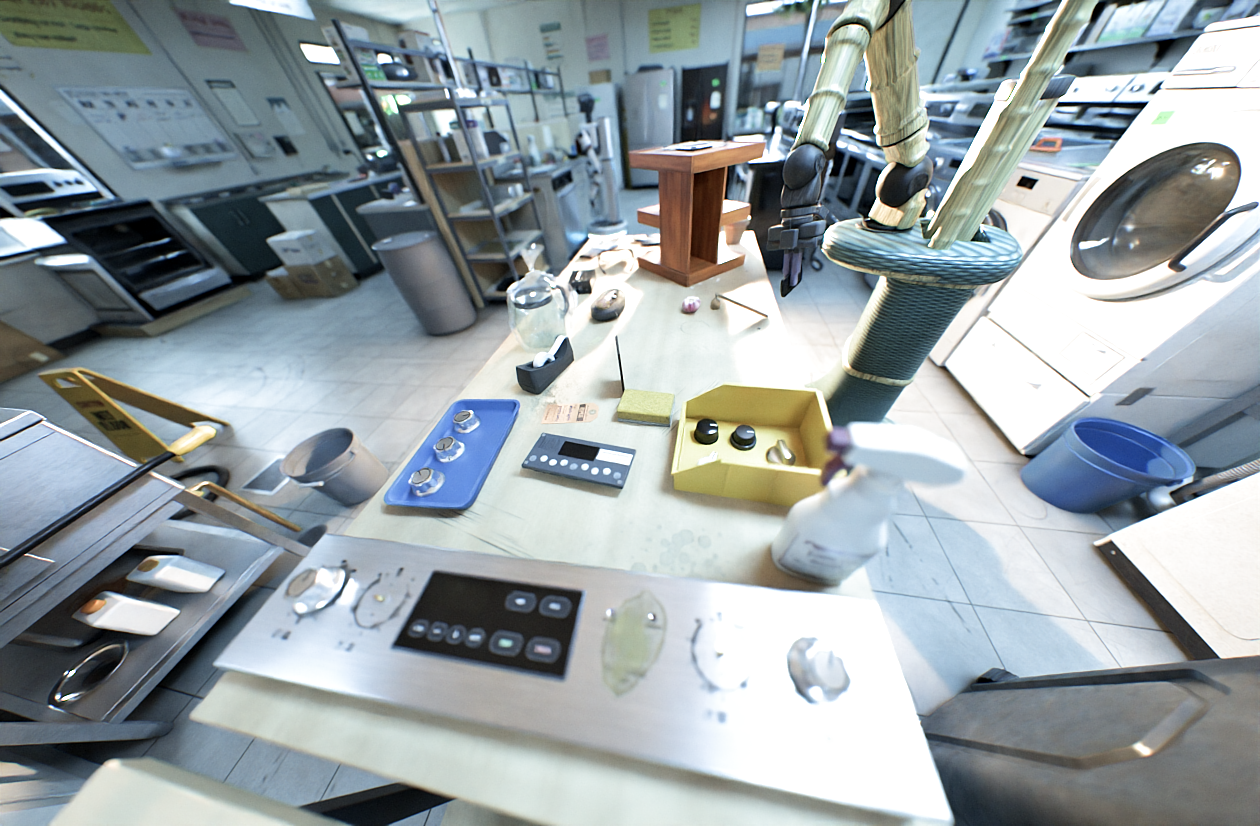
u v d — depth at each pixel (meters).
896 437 0.240
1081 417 1.266
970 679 0.944
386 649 0.346
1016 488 1.360
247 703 0.361
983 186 0.656
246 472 1.774
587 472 0.520
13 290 2.900
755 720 0.285
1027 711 0.656
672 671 0.314
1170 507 1.163
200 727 1.001
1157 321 1.038
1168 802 0.363
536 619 0.355
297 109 4.827
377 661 0.339
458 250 2.748
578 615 0.354
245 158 4.313
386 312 3.210
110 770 0.301
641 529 0.474
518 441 0.622
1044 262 1.391
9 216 2.806
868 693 0.292
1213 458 1.301
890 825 0.269
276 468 1.773
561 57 6.154
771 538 0.449
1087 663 0.950
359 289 3.753
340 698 0.358
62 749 0.989
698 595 0.361
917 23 5.256
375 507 0.538
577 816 0.285
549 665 0.324
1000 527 1.250
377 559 0.420
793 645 0.313
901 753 0.265
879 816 0.272
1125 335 1.113
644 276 1.174
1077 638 0.992
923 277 0.764
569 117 6.774
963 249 0.737
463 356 2.485
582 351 0.839
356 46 1.931
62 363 2.945
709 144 0.935
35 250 2.942
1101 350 1.169
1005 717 0.676
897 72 0.640
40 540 0.744
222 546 1.255
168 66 3.655
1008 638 1.005
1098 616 1.027
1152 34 2.996
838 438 0.251
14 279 2.901
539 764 0.310
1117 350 1.133
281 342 2.907
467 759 0.316
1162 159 1.032
